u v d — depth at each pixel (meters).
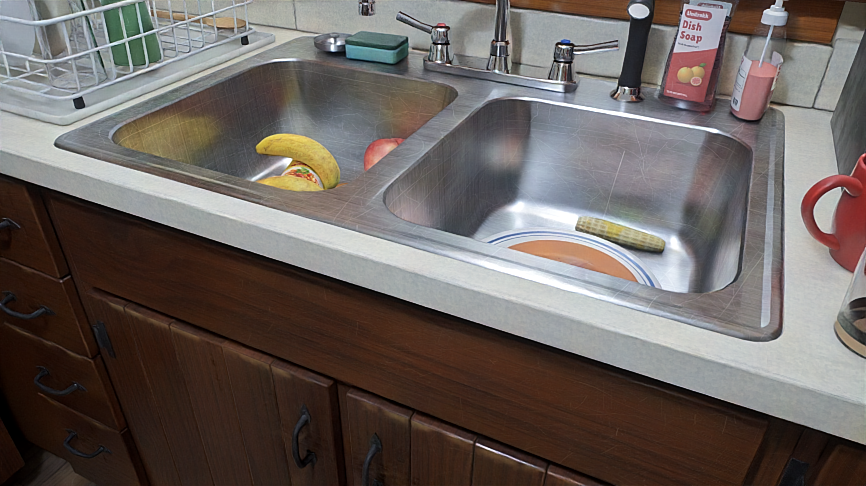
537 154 0.961
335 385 0.769
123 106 0.888
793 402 0.461
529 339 0.586
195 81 0.966
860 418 0.444
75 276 0.929
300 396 0.787
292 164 0.977
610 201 0.943
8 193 0.855
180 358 0.873
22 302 1.005
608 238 0.919
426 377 0.663
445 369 0.644
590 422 0.592
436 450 0.719
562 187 0.967
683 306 0.521
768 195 0.683
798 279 0.560
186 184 0.696
